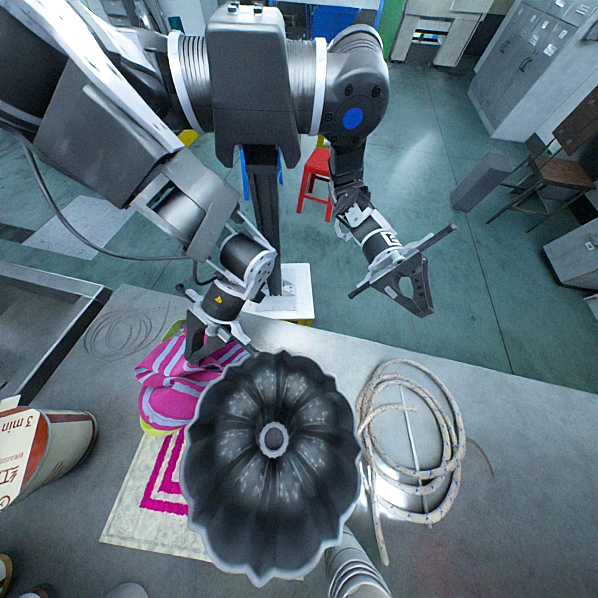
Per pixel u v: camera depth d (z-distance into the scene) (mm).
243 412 351
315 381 360
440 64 4063
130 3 3693
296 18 4011
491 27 4117
